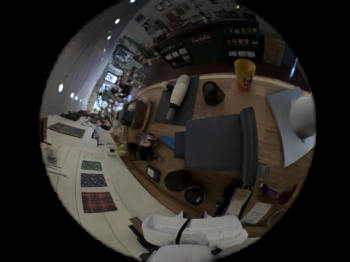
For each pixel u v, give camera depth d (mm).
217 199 235
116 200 197
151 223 83
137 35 1946
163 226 81
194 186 292
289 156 94
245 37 507
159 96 577
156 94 606
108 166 429
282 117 141
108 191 219
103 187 222
